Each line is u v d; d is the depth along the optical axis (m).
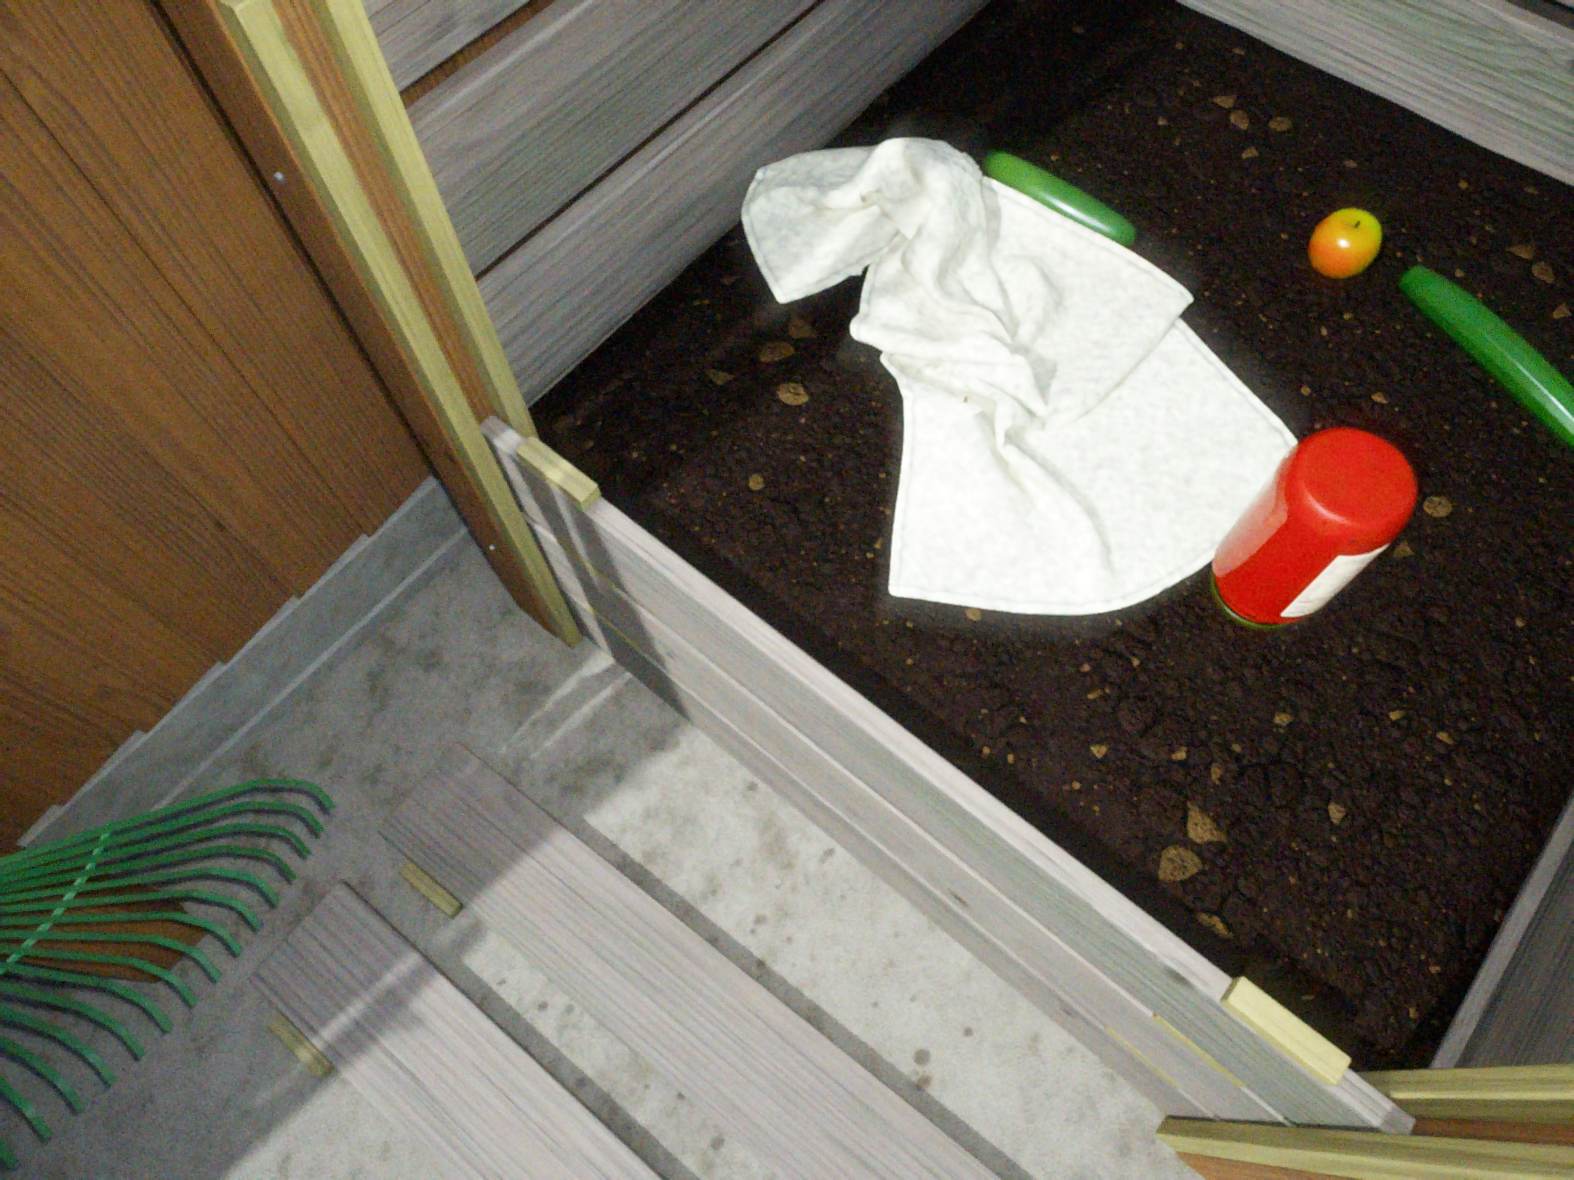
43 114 0.672
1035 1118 1.057
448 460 0.954
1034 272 0.985
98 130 0.706
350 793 1.210
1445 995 0.728
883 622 0.857
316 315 0.950
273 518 1.050
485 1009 1.108
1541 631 0.847
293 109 0.582
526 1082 1.058
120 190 0.740
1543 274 1.008
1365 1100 0.673
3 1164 1.050
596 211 0.913
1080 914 0.760
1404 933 0.746
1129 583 0.864
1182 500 0.899
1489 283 1.003
